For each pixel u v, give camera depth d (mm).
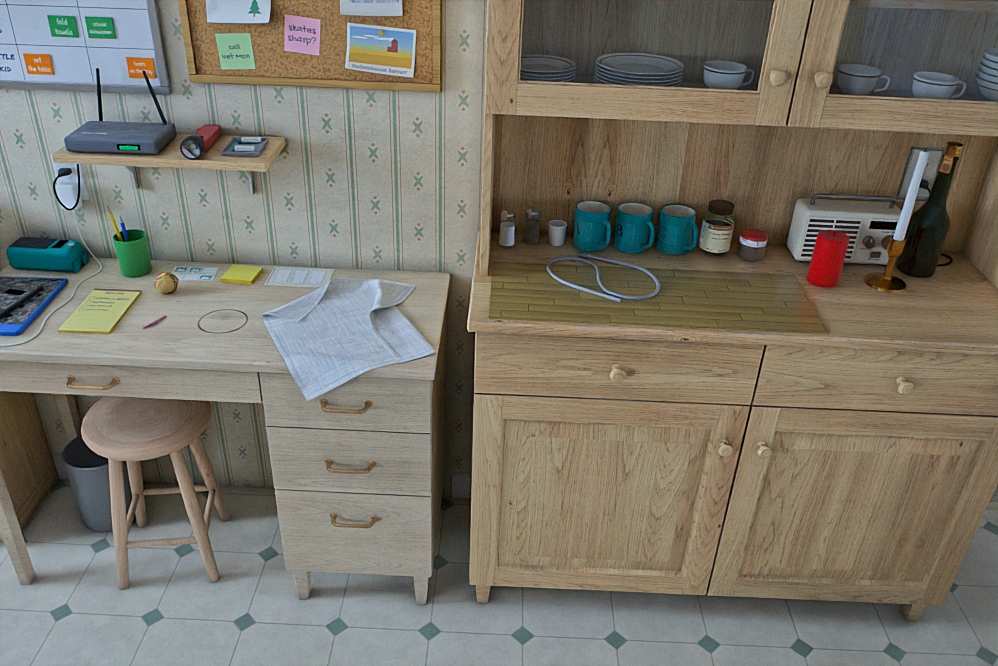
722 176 1952
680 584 2052
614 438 1830
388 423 1818
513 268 1867
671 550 1996
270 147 1878
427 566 2039
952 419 1774
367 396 1783
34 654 1975
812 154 1919
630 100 1608
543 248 1967
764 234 1929
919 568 2007
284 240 2081
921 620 2151
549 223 1966
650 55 1796
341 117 1917
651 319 1693
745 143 1910
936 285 1872
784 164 1933
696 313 1720
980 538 2414
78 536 2304
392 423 1818
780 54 1555
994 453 1817
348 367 1729
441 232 2058
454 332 2204
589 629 2095
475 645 2042
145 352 1750
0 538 2267
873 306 1777
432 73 1852
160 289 1938
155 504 2422
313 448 1860
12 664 1949
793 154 1920
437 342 1824
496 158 1947
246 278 2027
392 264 2107
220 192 2021
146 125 1872
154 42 1829
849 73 1706
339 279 2028
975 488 1869
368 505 1942
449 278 2086
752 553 1999
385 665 1985
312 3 1783
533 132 1913
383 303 1933
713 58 1816
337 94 1891
